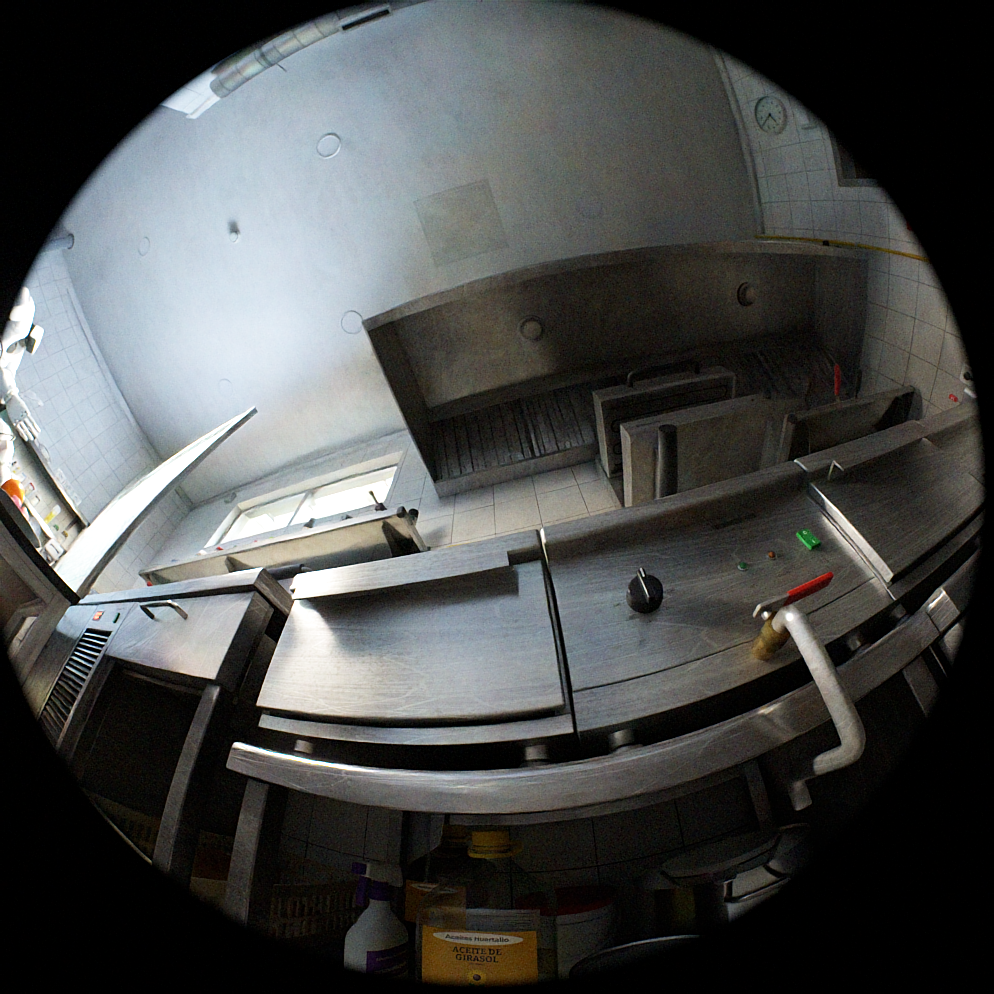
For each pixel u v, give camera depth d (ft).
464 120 4.343
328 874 1.435
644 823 1.565
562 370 5.861
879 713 0.573
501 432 5.728
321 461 8.898
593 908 0.833
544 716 1.083
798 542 1.010
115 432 7.114
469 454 5.733
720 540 1.181
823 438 3.387
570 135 4.495
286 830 1.911
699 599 1.028
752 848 0.797
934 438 0.870
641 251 3.421
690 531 1.273
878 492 0.903
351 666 1.158
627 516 1.310
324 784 0.741
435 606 1.305
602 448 4.339
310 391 7.997
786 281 4.368
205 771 0.811
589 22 2.449
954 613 0.329
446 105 4.097
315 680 1.132
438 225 5.808
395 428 8.721
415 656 1.137
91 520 5.918
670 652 0.923
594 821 1.706
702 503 1.235
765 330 5.064
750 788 1.320
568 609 1.188
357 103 3.876
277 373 7.634
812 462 1.145
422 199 5.433
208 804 1.548
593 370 5.684
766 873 0.466
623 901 1.093
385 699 1.016
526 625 1.125
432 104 4.066
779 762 1.231
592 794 0.598
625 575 1.223
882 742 0.500
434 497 5.848
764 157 3.555
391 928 0.604
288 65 2.850
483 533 4.768
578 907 0.847
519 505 5.026
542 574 1.286
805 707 0.528
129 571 6.943
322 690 1.089
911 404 2.824
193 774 0.751
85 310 5.354
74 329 5.156
